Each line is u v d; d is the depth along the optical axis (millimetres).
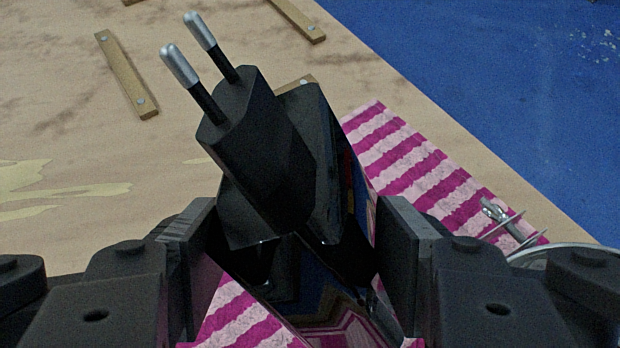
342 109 394
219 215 99
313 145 101
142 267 65
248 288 97
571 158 1335
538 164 1325
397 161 352
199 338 273
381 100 399
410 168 347
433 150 358
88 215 335
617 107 1456
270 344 270
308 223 83
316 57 439
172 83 422
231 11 491
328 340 114
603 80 1535
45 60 450
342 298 99
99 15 495
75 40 469
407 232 83
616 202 1237
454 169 345
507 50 1649
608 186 1270
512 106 1474
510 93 1511
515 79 1552
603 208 1227
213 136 86
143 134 384
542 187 1275
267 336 273
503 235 309
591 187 1270
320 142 104
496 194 335
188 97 410
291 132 110
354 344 115
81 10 502
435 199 329
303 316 105
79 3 511
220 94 101
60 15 498
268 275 93
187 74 81
